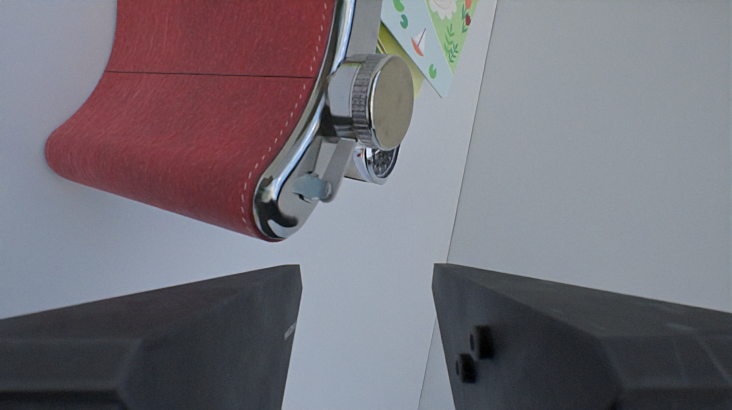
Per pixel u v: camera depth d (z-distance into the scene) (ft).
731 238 1.535
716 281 1.549
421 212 1.649
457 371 0.268
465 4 1.168
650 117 1.687
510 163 1.956
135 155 0.399
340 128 0.351
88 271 0.573
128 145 0.413
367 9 0.383
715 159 1.574
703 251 1.574
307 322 1.074
